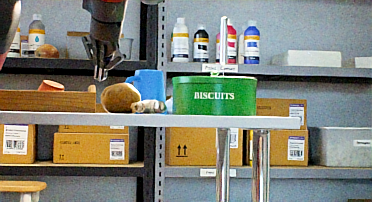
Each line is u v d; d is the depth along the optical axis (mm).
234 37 3083
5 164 2888
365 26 3550
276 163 3152
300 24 3504
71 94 1481
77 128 3044
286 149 3159
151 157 2931
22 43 3146
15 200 3292
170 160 3022
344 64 3315
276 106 3169
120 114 1459
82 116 1447
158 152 2936
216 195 2009
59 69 3329
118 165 2968
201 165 3045
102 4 1593
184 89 1590
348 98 3527
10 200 3289
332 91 3517
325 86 3513
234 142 3072
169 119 1472
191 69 2967
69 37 2983
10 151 2928
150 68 2941
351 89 3531
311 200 3487
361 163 3158
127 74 3372
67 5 3349
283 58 3189
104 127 3064
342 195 3509
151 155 2931
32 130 2945
